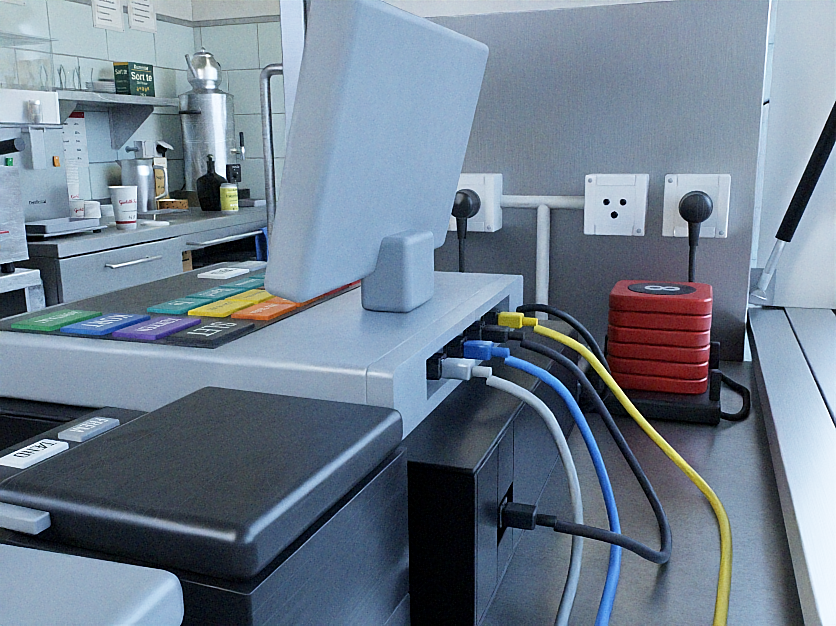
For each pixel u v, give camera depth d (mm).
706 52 905
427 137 590
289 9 1086
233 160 3496
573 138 974
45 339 513
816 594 387
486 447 440
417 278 579
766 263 999
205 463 321
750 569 500
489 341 562
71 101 2763
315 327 533
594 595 474
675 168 941
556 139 981
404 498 394
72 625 213
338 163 458
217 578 277
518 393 502
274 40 3567
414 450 437
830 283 1009
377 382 435
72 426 429
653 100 934
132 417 442
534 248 1018
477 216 987
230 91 3693
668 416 761
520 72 979
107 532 285
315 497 306
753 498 598
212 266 798
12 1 2733
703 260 952
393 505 381
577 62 954
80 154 3072
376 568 367
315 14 430
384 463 374
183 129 3429
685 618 450
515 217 1018
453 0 1010
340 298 631
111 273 2421
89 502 290
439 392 512
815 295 1018
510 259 1031
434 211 663
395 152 538
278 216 464
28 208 2381
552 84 969
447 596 431
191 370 476
